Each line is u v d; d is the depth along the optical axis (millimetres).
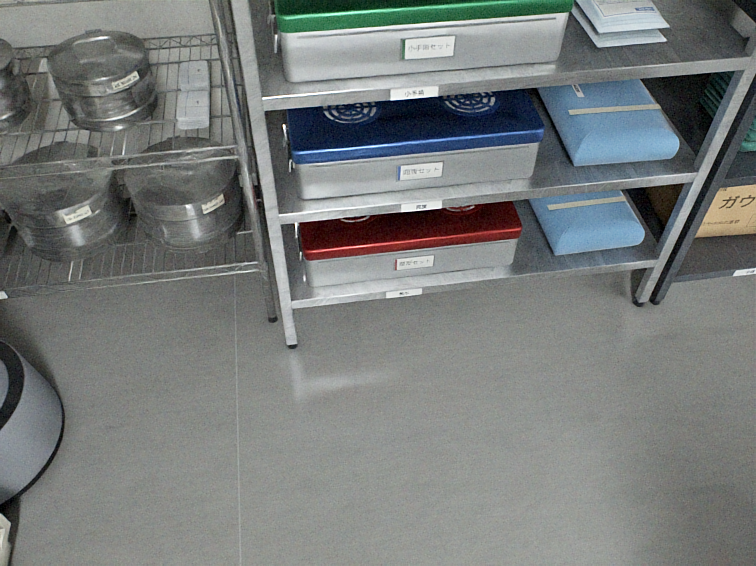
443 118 1508
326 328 1925
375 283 1771
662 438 1701
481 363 1848
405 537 1536
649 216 2058
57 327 1924
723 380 1815
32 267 2075
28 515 1567
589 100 1651
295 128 1482
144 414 1741
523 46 1324
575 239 1785
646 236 1888
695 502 1592
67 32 1745
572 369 1836
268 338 1901
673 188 1954
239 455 1667
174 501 1590
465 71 1340
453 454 1671
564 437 1702
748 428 1721
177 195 1653
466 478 1630
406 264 1745
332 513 1572
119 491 1605
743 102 1489
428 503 1589
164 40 1800
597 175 1597
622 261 1826
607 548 1522
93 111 1456
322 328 1925
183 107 1510
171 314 1956
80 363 1844
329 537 1536
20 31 1725
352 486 1616
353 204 1528
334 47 1265
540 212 1868
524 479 1629
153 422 1726
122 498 1594
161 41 1801
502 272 1798
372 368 1836
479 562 1501
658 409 1756
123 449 1677
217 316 1952
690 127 1771
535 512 1575
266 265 1766
